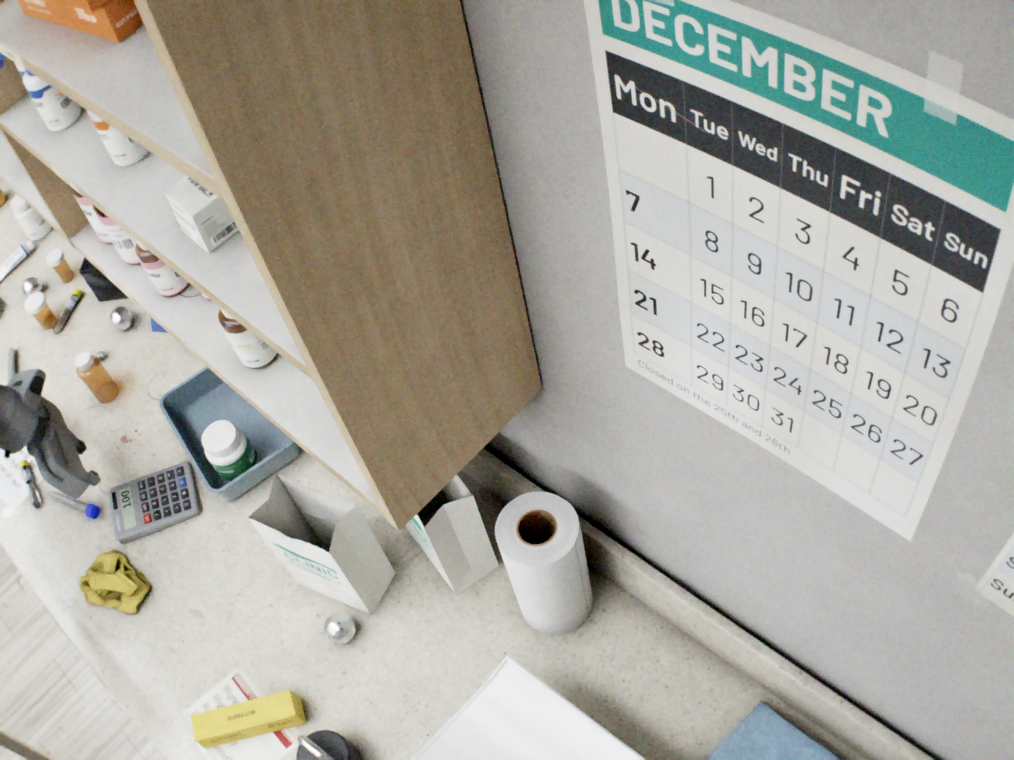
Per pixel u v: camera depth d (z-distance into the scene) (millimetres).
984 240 487
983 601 721
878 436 684
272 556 1397
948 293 537
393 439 900
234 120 583
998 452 596
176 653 1325
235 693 1278
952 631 793
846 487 761
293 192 654
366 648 1294
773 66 516
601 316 869
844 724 1066
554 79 672
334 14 596
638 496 1095
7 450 1303
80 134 1054
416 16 651
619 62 608
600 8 582
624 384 929
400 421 894
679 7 534
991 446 598
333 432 1049
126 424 1581
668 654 1225
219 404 1571
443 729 1145
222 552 1412
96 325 1729
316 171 660
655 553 1182
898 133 483
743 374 763
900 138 484
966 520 673
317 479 1462
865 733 1039
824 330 651
